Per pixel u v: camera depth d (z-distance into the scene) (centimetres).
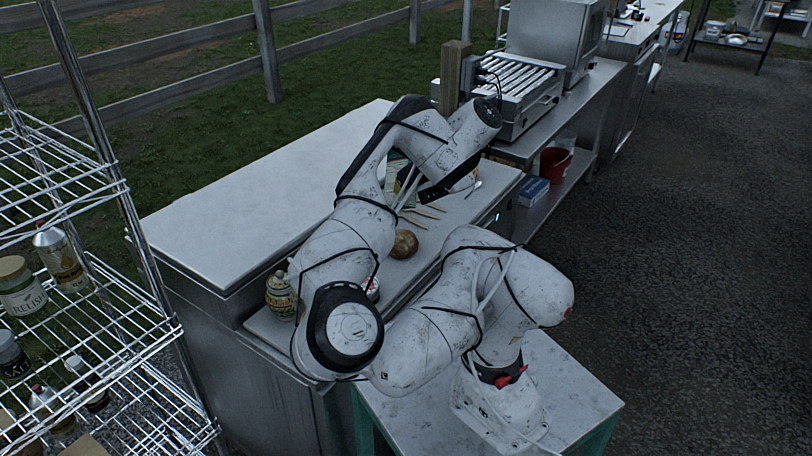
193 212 139.3
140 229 94.3
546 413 101.6
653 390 212.7
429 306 75.6
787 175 363.4
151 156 376.6
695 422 200.5
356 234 73.6
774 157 386.0
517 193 215.3
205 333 135.3
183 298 131.9
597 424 100.8
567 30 244.8
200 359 149.6
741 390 212.9
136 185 337.8
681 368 222.1
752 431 197.3
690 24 709.5
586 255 286.0
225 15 721.3
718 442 193.5
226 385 147.5
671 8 399.4
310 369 69.1
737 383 215.8
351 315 63.4
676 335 237.8
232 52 580.1
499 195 172.1
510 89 216.0
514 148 206.6
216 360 141.3
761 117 448.1
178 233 131.4
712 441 193.8
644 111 455.3
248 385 136.1
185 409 202.9
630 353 228.8
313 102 464.0
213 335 132.4
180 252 125.0
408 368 70.2
